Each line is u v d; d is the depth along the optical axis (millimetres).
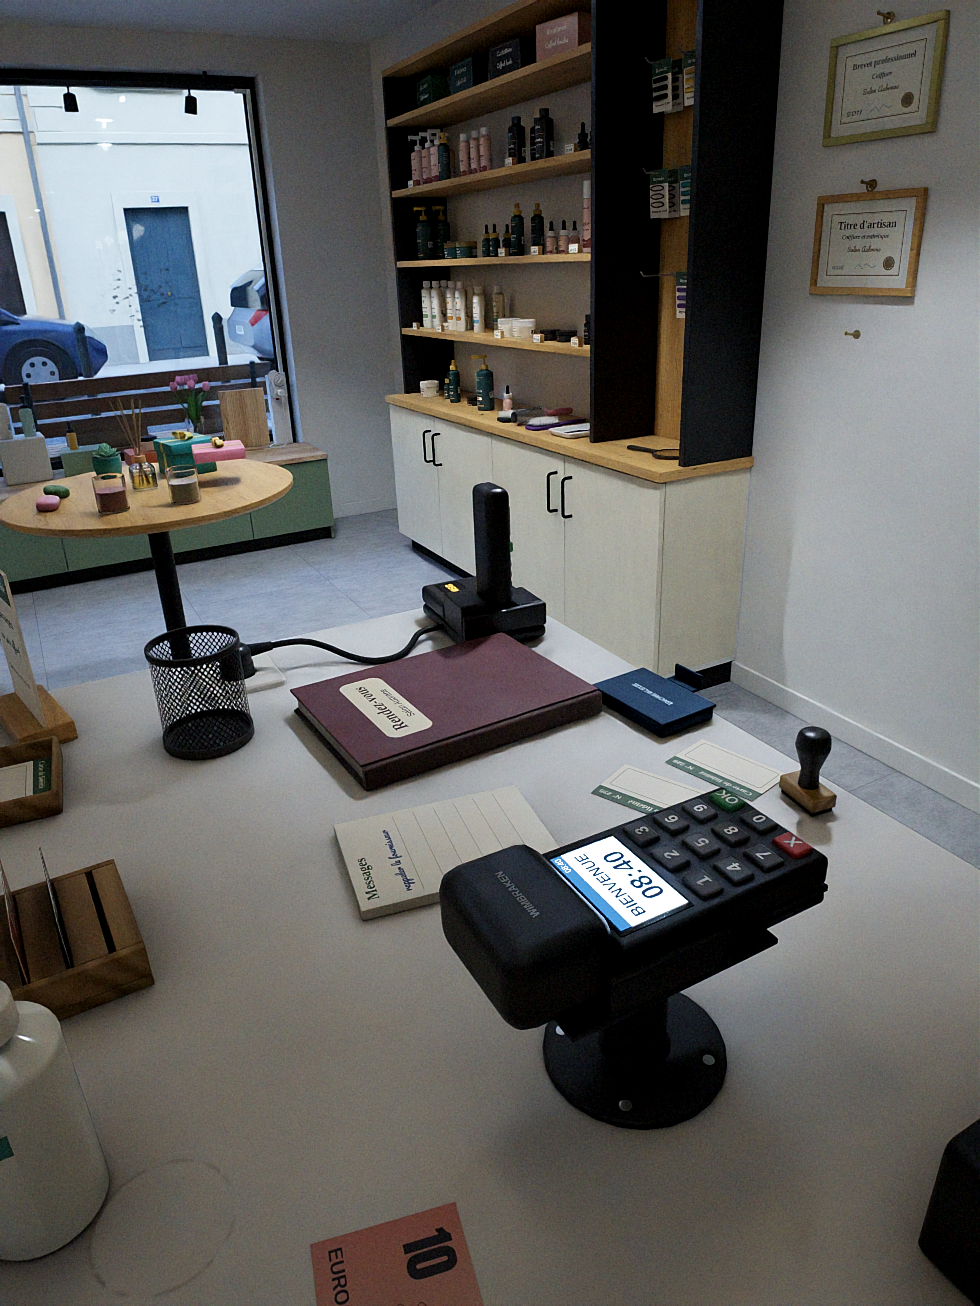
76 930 542
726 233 2299
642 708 813
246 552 4428
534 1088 462
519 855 423
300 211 4325
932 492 2108
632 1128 438
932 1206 362
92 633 3505
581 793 717
